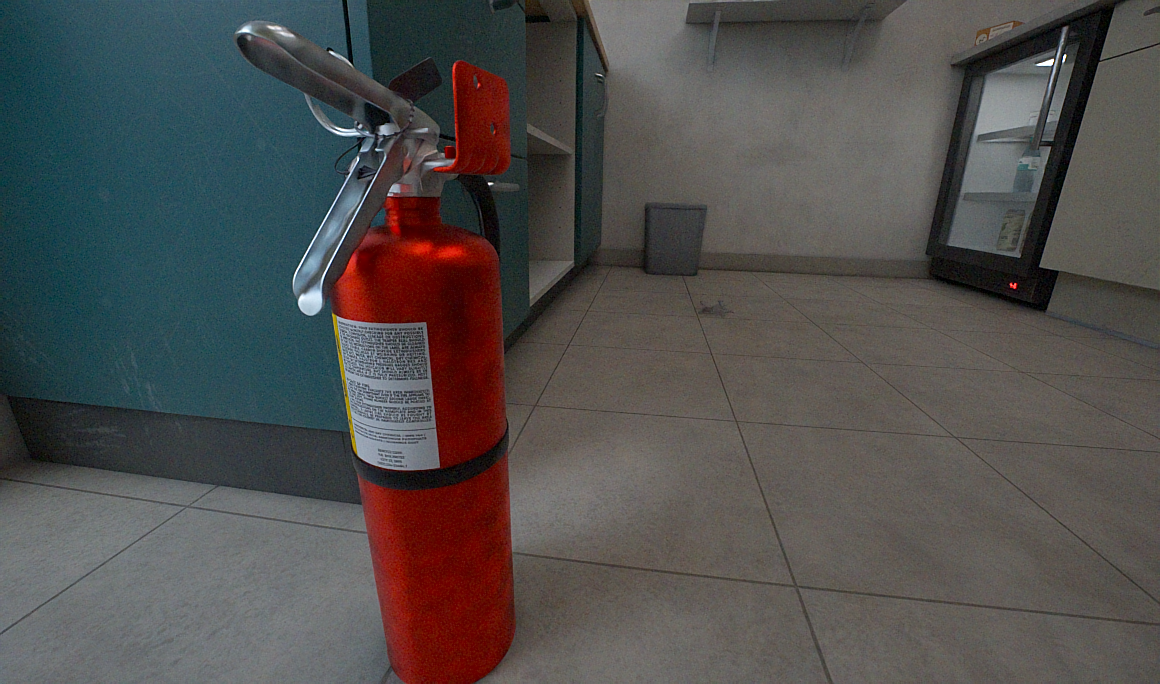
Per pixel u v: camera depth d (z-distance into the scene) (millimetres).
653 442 665
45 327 502
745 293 1687
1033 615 386
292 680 328
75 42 398
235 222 427
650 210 1950
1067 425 723
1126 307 1202
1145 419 745
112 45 394
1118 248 1170
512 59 725
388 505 277
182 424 526
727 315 1373
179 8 376
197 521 486
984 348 1104
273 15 366
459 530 289
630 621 382
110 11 385
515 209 793
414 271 236
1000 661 347
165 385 499
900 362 1000
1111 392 853
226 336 467
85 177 437
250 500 522
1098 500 539
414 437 261
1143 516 510
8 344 519
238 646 352
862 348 1091
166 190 428
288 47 177
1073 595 406
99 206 444
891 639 366
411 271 235
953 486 566
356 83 208
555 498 539
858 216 2051
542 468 598
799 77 1927
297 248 425
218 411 498
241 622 372
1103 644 360
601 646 360
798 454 637
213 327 466
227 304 455
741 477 583
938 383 888
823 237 2100
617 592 411
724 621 383
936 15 1789
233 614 379
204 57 385
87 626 363
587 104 1545
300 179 405
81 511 495
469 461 279
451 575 295
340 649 352
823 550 462
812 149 2000
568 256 1580
